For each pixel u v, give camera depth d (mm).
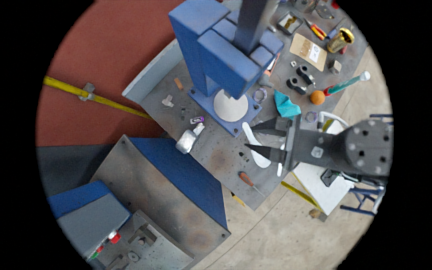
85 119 405
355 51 511
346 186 489
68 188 533
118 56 354
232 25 165
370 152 91
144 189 529
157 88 495
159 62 412
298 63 503
